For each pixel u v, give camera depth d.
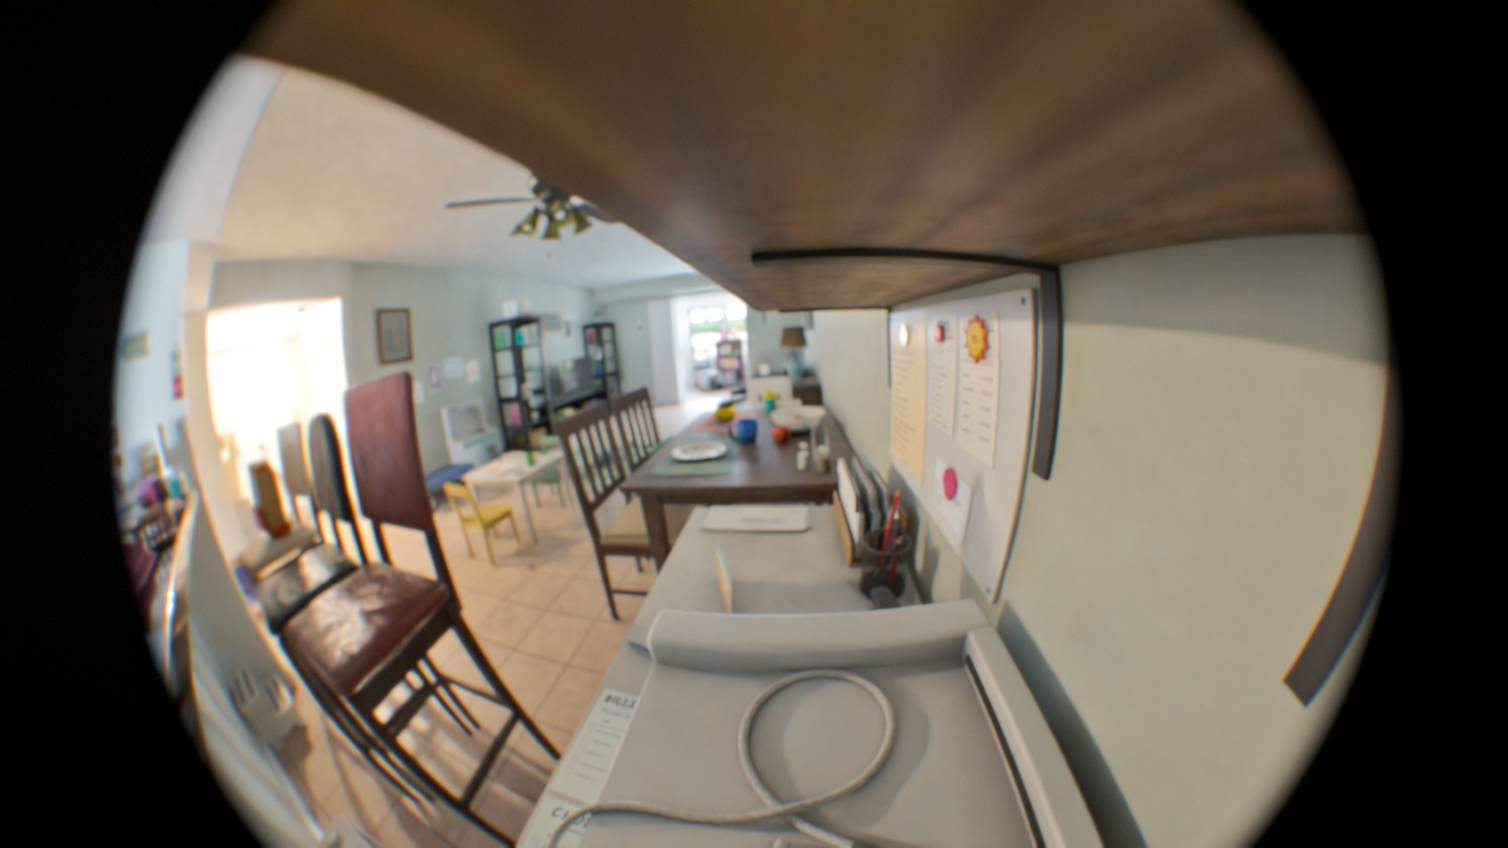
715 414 1.928
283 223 0.648
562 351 5.564
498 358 4.032
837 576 0.631
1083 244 0.144
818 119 0.074
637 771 0.189
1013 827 0.101
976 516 0.384
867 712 0.238
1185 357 0.104
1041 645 0.229
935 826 0.125
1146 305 0.129
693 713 0.250
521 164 0.073
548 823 0.183
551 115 0.056
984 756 0.168
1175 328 0.109
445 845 0.283
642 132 0.074
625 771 0.187
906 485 0.711
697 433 1.747
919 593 0.599
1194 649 0.073
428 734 0.651
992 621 0.328
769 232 0.185
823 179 0.115
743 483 1.107
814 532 0.795
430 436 2.906
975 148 0.078
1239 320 0.061
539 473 2.261
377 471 0.543
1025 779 0.124
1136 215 0.083
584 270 4.801
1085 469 0.205
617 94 0.055
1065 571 0.217
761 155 0.095
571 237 3.237
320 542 0.678
